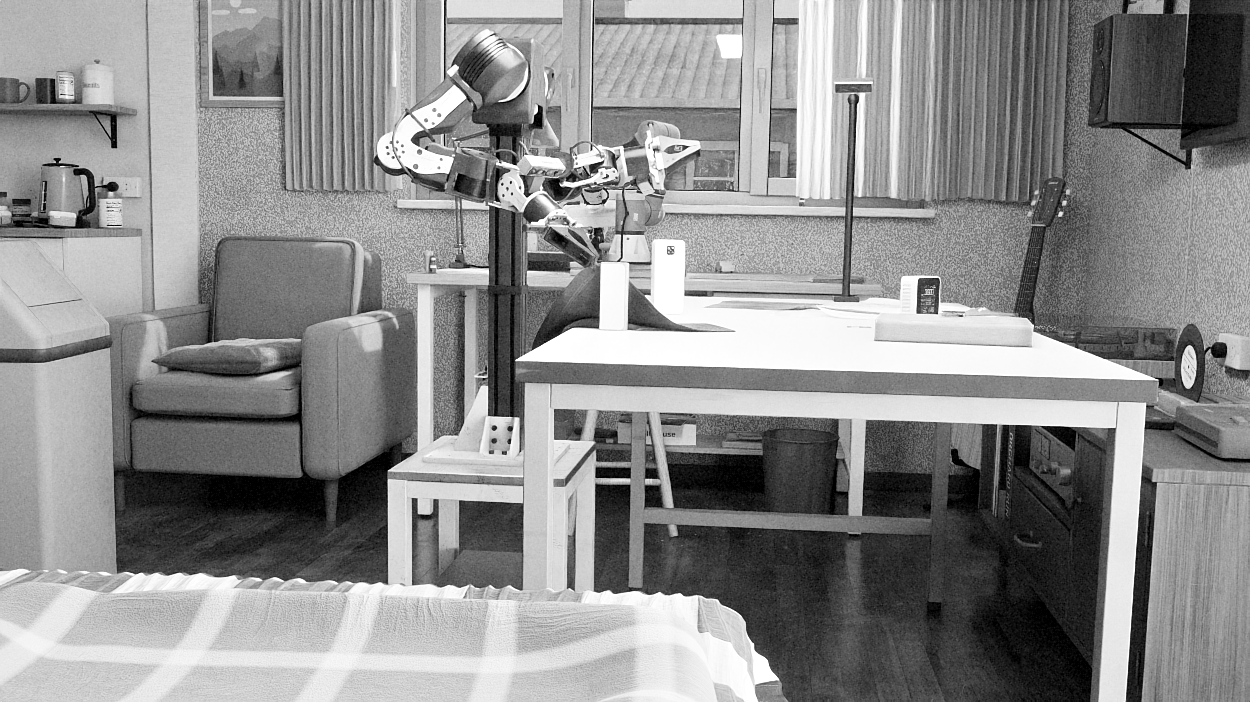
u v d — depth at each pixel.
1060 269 4.132
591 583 2.470
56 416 2.626
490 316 2.251
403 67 4.305
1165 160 3.333
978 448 3.954
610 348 1.700
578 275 2.000
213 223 4.445
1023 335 1.825
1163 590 1.910
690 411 1.526
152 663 0.828
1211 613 1.905
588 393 1.537
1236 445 1.953
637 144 3.707
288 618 0.884
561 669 0.818
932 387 1.482
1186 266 3.135
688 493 4.167
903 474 4.255
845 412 1.506
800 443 3.654
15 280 2.633
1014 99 4.053
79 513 2.745
